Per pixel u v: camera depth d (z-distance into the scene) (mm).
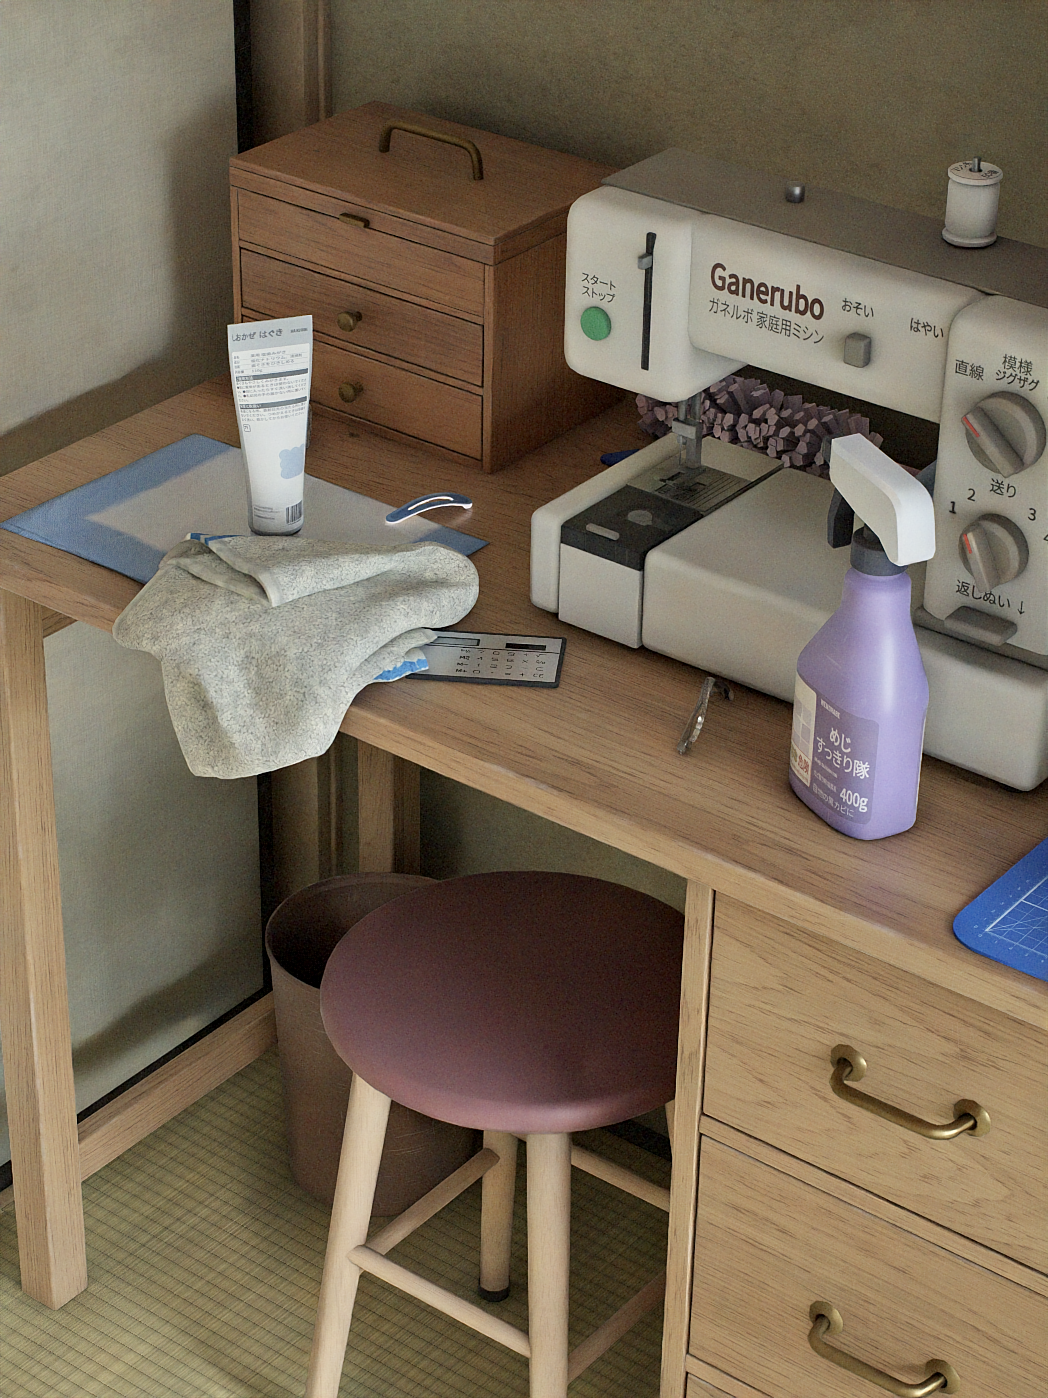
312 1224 2623
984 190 1848
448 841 2762
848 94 2185
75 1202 2495
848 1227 1896
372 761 2675
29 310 2334
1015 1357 1851
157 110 2377
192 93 2403
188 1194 2655
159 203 2413
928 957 1738
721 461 2091
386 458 2270
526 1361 2481
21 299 2323
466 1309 2227
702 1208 1972
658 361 1942
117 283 2403
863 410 2287
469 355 2214
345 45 2461
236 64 2431
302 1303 2537
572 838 2661
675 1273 2010
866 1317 1918
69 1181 2479
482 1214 2492
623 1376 2468
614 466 2083
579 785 1878
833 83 2189
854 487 1757
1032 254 1861
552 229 2211
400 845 2714
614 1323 2260
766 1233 1944
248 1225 2621
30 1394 2439
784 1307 1961
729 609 1948
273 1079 2797
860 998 1813
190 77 2395
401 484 2233
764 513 2024
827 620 1814
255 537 2061
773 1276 1956
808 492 2052
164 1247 2594
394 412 2284
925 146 2162
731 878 1809
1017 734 1846
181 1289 2549
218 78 2421
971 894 1781
